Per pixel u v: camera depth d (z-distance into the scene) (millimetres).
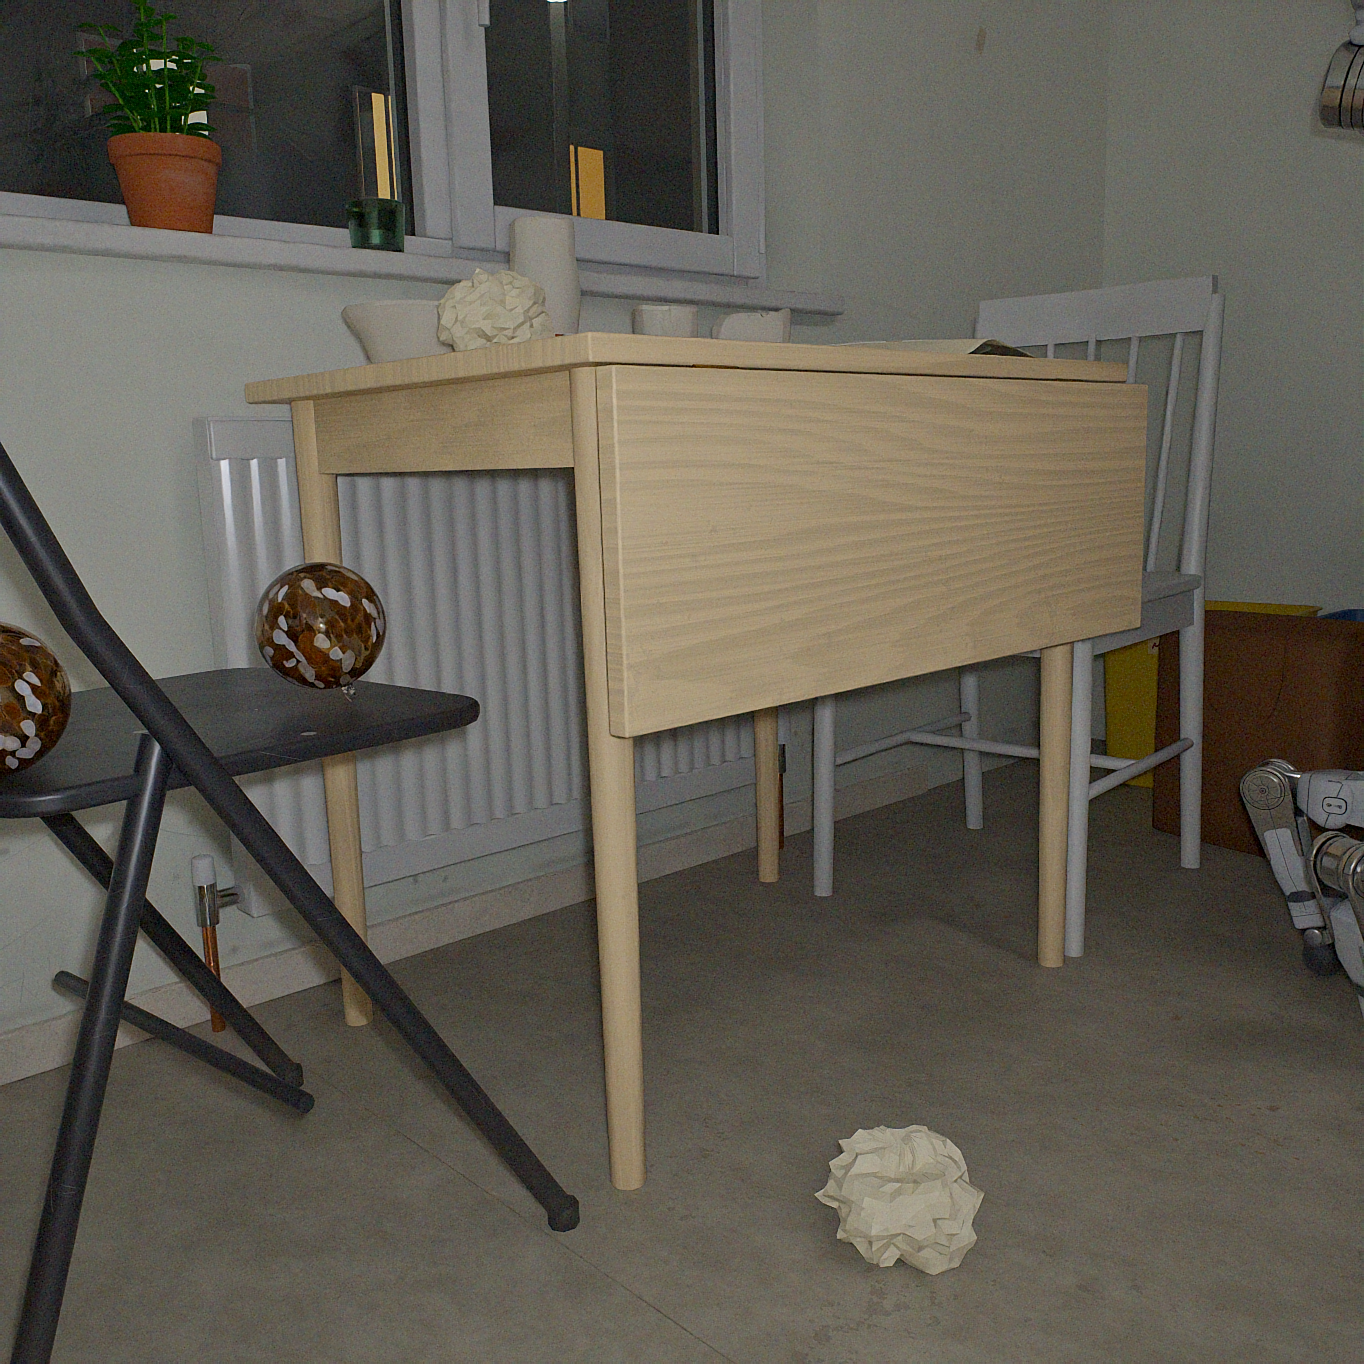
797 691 1124
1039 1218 1085
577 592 1761
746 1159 1190
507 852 1818
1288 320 2455
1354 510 2415
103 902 1443
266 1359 940
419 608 1599
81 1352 954
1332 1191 1112
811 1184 1146
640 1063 1133
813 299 2080
